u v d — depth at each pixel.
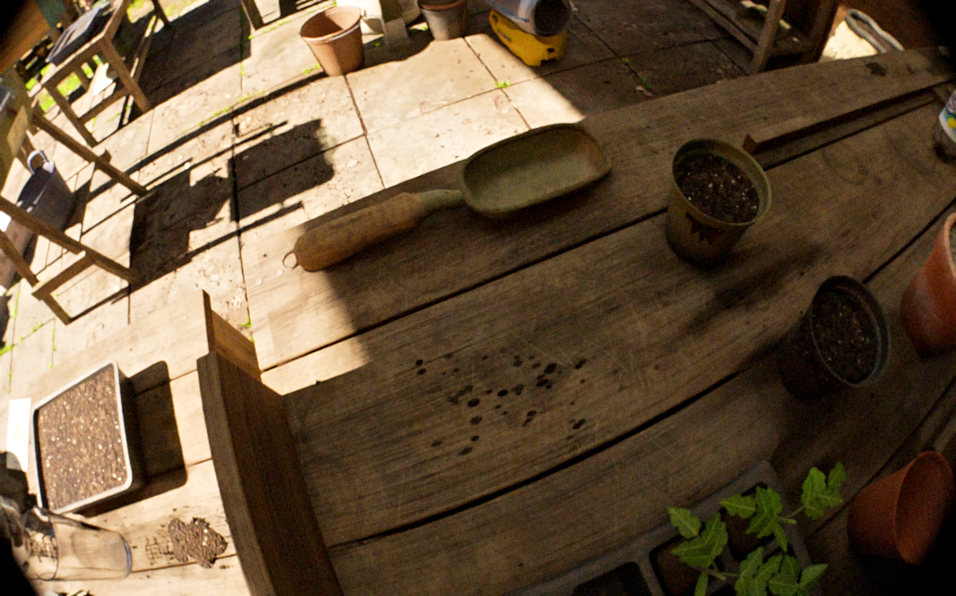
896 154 0.451
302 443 0.369
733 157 0.369
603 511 0.323
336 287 0.433
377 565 0.318
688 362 0.368
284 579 0.236
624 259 0.418
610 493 0.329
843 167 0.446
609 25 2.017
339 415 0.378
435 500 0.340
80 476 0.415
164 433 0.482
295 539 0.281
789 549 0.245
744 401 0.346
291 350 0.409
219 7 2.691
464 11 1.909
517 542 0.319
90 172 1.491
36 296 1.297
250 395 0.321
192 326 0.546
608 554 0.266
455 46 2.009
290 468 0.334
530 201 0.406
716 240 0.358
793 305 0.378
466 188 0.426
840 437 0.314
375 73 1.975
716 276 0.401
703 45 1.921
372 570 0.317
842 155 0.455
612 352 0.380
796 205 0.427
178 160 1.891
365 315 0.417
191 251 1.627
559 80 1.835
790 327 0.369
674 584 0.247
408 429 0.368
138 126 2.118
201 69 2.267
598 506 0.325
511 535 0.322
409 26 2.139
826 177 0.441
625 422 0.353
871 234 0.401
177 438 0.478
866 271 0.382
